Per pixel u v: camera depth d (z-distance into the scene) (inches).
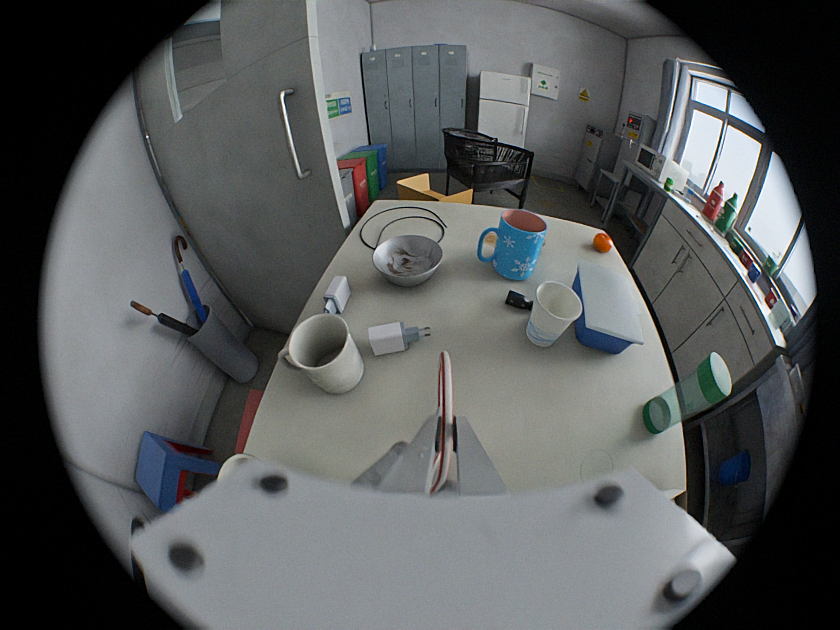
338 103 63.12
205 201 23.13
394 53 58.12
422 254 19.91
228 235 28.72
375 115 86.04
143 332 21.30
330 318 12.92
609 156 73.70
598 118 74.11
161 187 18.67
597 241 21.67
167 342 27.20
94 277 9.21
